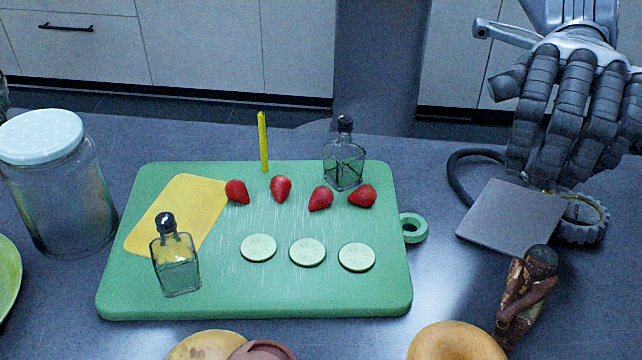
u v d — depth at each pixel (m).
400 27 1.466
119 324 0.564
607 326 0.569
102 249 0.640
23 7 2.256
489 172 0.751
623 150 0.486
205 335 0.479
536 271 0.494
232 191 0.663
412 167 0.757
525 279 0.515
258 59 2.290
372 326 0.566
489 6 2.033
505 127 2.402
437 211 0.693
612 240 0.659
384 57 1.545
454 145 0.795
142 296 0.570
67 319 0.568
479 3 2.030
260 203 0.676
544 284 0.504
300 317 0.570
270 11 2.145
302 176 0.714
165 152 0.775
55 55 2.391
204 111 2.468
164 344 0.548
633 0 1.960
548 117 2.387
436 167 0.757
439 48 2.165
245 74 2.344
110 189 0.717
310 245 0.619
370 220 0.656
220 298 0.569
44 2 2.231
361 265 0.598
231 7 2.152
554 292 0.601
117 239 0.629
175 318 0.565
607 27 0.633
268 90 2.384
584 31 0.605
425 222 0.657
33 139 0.544
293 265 0.603
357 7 1.511
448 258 0.635
